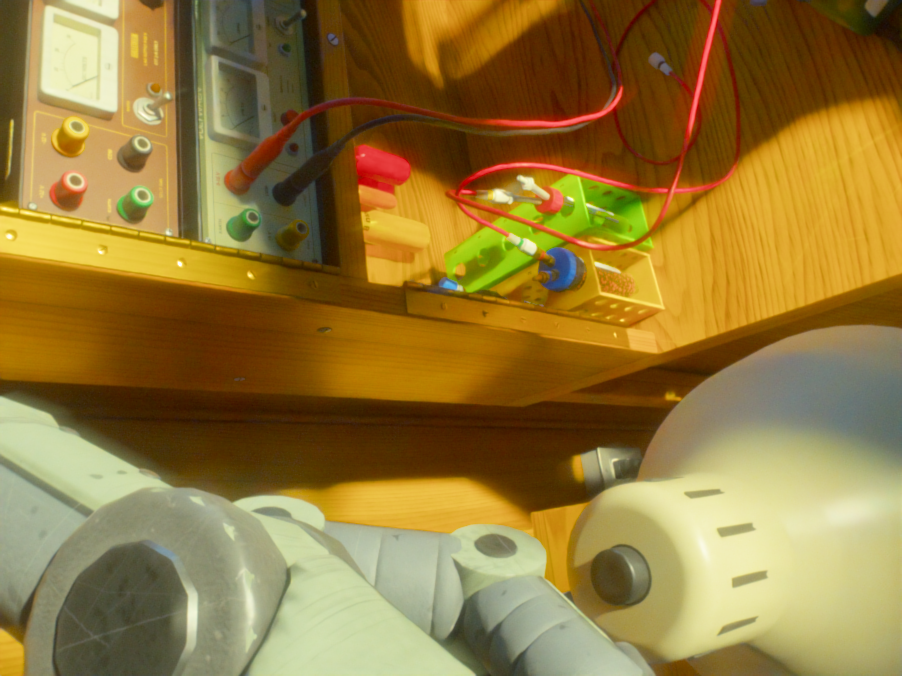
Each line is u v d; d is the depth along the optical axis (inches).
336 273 16.55
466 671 2.06
